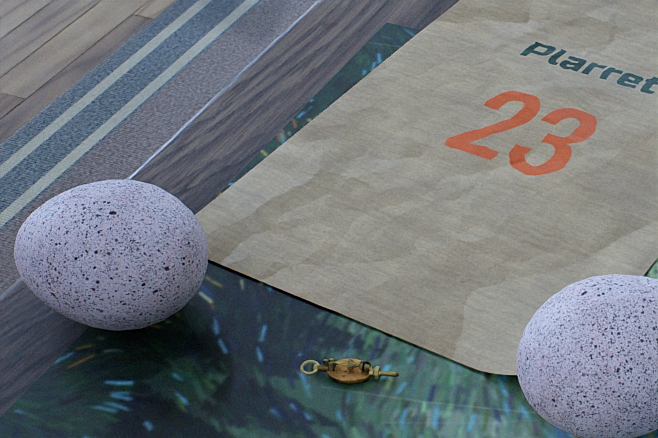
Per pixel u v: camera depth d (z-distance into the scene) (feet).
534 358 1.599
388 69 2.324
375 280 1.918
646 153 2.138
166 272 1.749
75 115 5.170
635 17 2.453
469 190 2.071
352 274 1.928
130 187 1.783
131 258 1.728
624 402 1.578
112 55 5.486
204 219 2.022
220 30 5.623
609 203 2.044
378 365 1.797
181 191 2.088
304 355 1.812
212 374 1.787
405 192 2.069
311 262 1.948
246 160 2.146
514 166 2.116
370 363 1.771
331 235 1.994
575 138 2.170
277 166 2.119
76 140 5.048
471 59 2.347
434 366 1.795
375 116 2.221
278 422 1.722
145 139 5.049
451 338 1.826
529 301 1.882
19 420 1.729
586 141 2.163
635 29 2.422
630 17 2.453
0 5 5.810
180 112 5.179
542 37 2.403
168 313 1.794
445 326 1.845
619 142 2.161
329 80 2.315
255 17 5.698
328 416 1.729
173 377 1.784
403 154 2.142
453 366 1.794
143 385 1.773
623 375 1.570
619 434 1.614
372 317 1.859
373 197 2.060
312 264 1.944
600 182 2.083
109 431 1.713
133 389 1.768
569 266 1.937
